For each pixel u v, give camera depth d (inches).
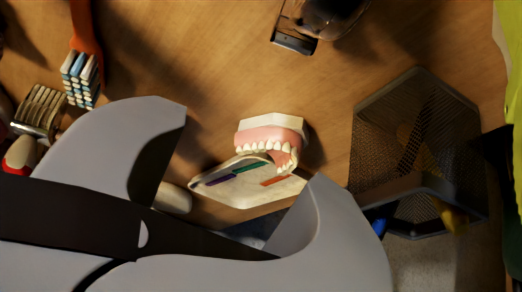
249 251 3.31
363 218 4.54
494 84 10.18
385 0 8.65
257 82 12.61
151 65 12.80
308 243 3.51
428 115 10.62
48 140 14.40
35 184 2.26
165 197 23.10
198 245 2.86
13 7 11.02
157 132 3.77
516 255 22.68
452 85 10.70
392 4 8.70
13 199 2.09
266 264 2.80
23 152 13.62
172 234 2.73
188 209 24.45
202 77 12.92
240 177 19.61
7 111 16.94
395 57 10.28
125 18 10.89
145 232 2.52
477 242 50.57
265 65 11.77
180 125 4.31
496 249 53.17
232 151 17.44
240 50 11.36
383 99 11.26
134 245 2.37
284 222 4.74
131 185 3.67
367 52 10.37
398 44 9.82
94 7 10.63
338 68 11.22
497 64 9.46
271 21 10.08
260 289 2.56
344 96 12.36
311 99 12.87
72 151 2.82
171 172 21.18
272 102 13.46
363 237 3.90
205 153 18.16
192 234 2.90
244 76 12.46
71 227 2.16
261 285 2.59
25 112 14.21
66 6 10.73
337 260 3.23
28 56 13.48
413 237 11.77
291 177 18.44
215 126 15.72
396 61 10.41
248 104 13.86
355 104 12.61
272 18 9.98
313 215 3.96
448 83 10.67
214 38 11.09
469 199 9.22
